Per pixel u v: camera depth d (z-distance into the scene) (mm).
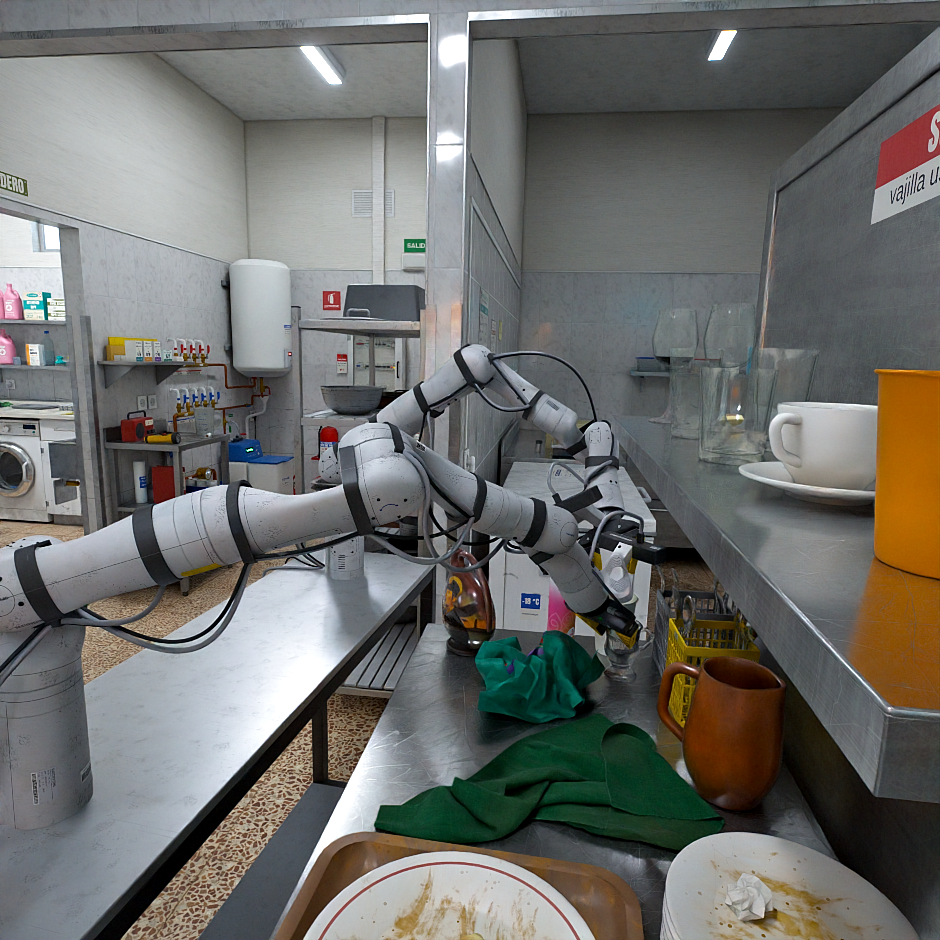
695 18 1924
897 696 195
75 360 3524
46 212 3175
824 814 802
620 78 4113
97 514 3672
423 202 4966
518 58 3795
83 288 3445
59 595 687
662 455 690
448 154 2044
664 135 4656
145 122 3879
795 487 446
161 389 4165
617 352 4967
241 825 1961
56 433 5035
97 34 2123
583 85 4232
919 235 652
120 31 2111
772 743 784
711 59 3639
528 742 942
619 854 737
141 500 3841
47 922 621
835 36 3521
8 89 2927
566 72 4047
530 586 2501
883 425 321
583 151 4748
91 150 3453
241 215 5077
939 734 188
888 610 265
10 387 5712
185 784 824
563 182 4804
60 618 703
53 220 3221
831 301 857
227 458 4161
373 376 3256
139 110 3820
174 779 833
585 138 4730
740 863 629
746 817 802
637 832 754
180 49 2209
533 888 632
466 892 635
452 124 2027
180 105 4217
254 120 5028
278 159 5057
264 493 717
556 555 999
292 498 708
